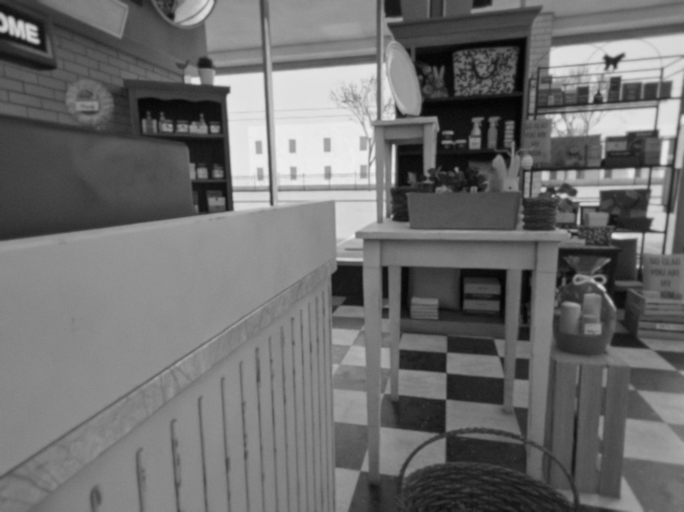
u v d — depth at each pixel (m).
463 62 2.914
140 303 0.375
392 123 1.548
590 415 1.455
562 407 1.471
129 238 0.360
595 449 1.470
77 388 0.315
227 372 0.551
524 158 1.786
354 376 2.406
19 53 0.429
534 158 3.114
